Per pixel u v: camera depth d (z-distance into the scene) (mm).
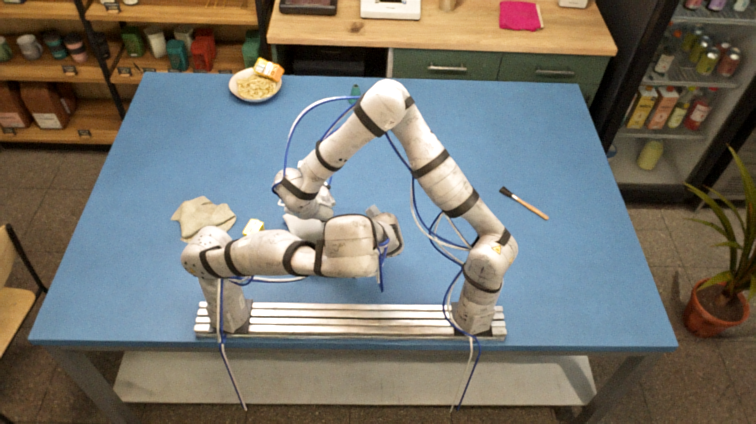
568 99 2198
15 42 2776
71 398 2154
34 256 2574
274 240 1065
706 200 2073
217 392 1954
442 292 1595
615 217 1806
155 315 1510
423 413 2174
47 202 2787
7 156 2983
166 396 1937
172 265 1617
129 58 2724
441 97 2173
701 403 2243
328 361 2046
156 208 1753
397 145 1985
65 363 1583
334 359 2052
